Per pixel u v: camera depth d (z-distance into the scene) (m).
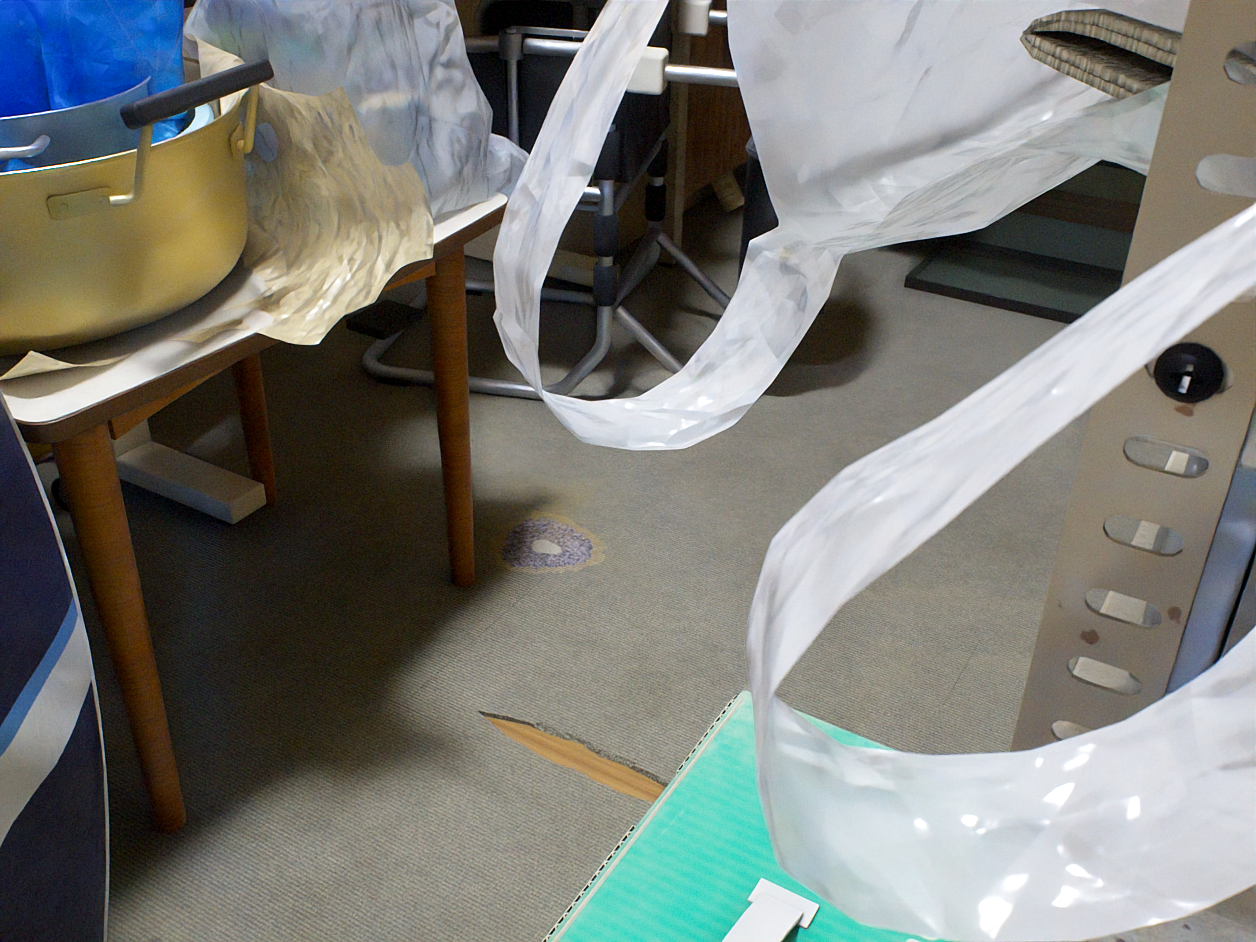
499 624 1.489
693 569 1.591
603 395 1.986
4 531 0.869
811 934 0.627
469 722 1.346
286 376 2.020
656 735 1.334
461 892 1.155
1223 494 0.270
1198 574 0.281
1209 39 0.234
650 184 2.136
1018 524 1.693
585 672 1.419
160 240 0.989
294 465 1.788
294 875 1.169
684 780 0.714
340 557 1.599
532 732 1.343
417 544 1.627
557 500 1.723
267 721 1.342
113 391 0.948
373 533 1.646
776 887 0.649
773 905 0.634
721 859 0.665
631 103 1.759
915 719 1.363
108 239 0.954
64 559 0.939
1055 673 0.312
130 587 1.063
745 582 1.570
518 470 1.788
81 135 0.976
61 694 0.941
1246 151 0.239
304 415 1.912
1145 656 0.297
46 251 0.930
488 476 1.772
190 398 1.951
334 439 1.852
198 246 1.028
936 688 1.407
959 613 1.524
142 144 0.911
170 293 1.018
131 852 1.189
